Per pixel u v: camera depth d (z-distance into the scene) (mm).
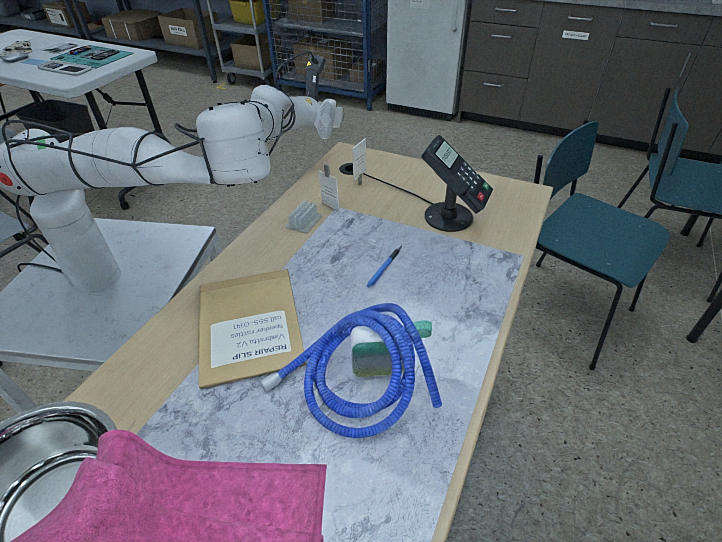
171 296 956
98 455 570
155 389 722
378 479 613
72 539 476
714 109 2764
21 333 888
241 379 725
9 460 599
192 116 3685
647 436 1647
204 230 1120
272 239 995
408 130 3447
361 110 3722
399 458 634
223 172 644
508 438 1649
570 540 1405
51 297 959
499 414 1719
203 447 650
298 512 581
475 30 3055
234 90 4070
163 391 719
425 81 3406
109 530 505
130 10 4635
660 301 2129
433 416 680
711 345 1939
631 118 2986
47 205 845
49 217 837
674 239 2458
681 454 1596
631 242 1742
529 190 1121
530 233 997
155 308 931
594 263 1648
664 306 2105
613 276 1592
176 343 789
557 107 3137
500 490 1516
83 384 731
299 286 886
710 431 1657
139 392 718
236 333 781
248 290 857
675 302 2123
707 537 1405
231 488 604
